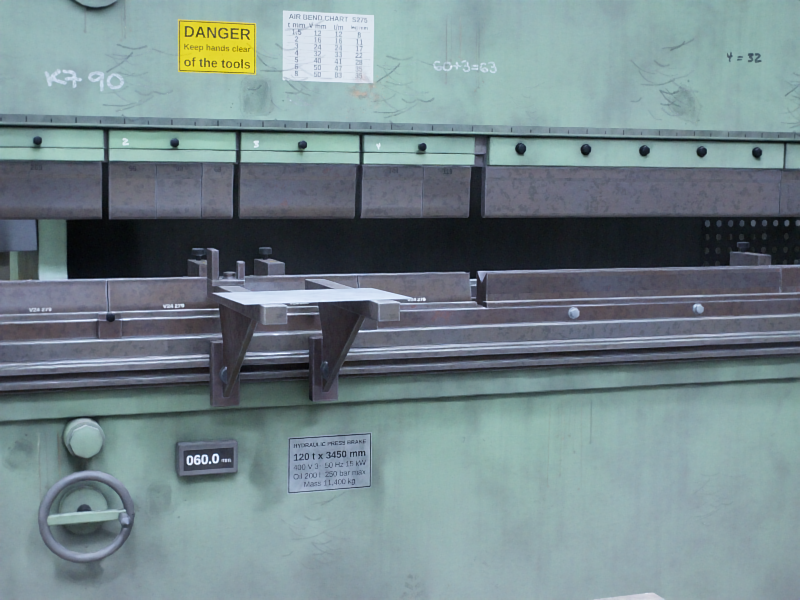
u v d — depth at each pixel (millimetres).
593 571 3262
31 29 2694
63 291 2792
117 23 2753
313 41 2903
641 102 3209
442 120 3031
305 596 3000
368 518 3034
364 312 2544
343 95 2942
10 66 2687
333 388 2875
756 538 3425
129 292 2839
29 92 2705
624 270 3256
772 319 3357
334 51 2923
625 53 3179
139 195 2839
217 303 2902
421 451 3063
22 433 2740
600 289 3235
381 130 2982
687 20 3229
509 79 3079
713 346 3268
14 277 3939
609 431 3235
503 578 3175
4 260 4871
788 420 3421
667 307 3279
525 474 3166
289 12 2878
